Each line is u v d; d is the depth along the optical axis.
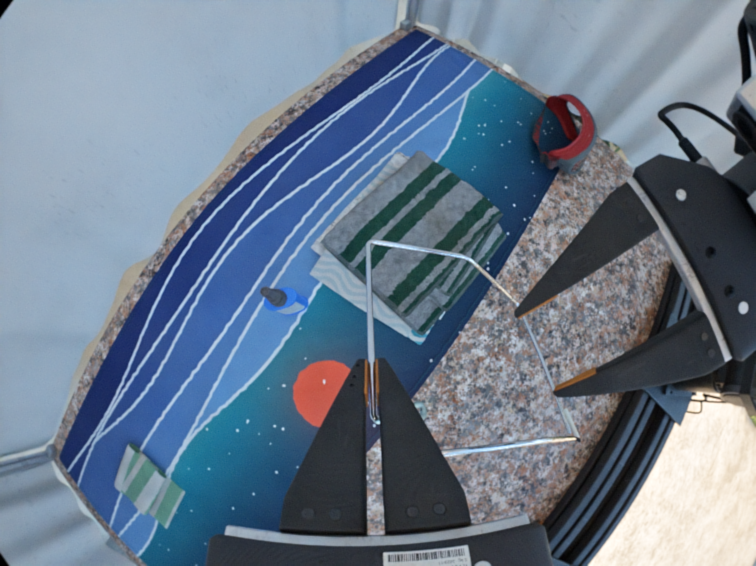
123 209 0.292
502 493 0.335
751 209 0.072
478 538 0.071
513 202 0.415
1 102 0.093
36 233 0.197
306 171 0.411
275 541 0.076
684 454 1.183
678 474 1.156
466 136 0.434
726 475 1.135
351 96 0.442
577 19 0.300
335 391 0.355
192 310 0.366
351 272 0.370
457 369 0.367
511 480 0.339
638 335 0.385
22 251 0.187
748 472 1.126
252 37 0.294
